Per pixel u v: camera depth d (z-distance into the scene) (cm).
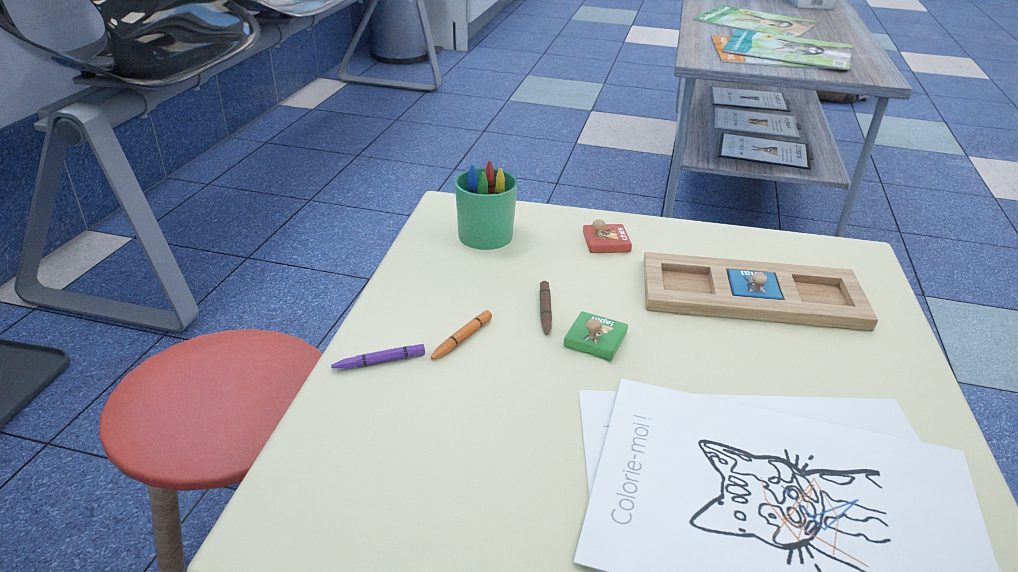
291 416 63.9
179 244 174.6
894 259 89.6
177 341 144.3
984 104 277.0
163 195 194.9
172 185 199.9
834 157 186.5
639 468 59.7
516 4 385.1
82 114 123.4
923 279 172.3
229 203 192.4
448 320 76.3
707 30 188.4
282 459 59.8
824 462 60.9
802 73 160.7
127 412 87.7
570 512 56.3
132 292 157.6
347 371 69.1
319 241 177.8
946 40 352.5
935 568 52.7
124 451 82.8
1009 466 123.8
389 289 80.7
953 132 251.8
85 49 145.9
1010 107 275.1
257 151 220.3
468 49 314.7
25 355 138.7
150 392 90.6
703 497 57.4
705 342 74.6
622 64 304.1
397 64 293.7
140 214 134.0
